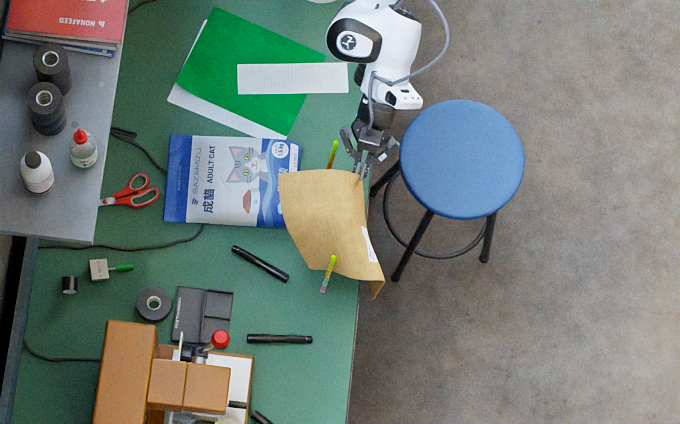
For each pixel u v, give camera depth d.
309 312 3.283
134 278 3.304
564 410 4.032
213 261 3.314
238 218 3.277
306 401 3.230
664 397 4.042
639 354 4.074
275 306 3.287
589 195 4.196
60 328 3.274
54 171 2.780
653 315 4.103
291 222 3.103
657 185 4.204
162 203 3.351
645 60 4.305
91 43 2.811
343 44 2.985
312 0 3.477
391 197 4.194
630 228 4.170
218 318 3.266
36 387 3.238
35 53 2.725
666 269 4.138
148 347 2.987
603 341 4.083
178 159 3.345
